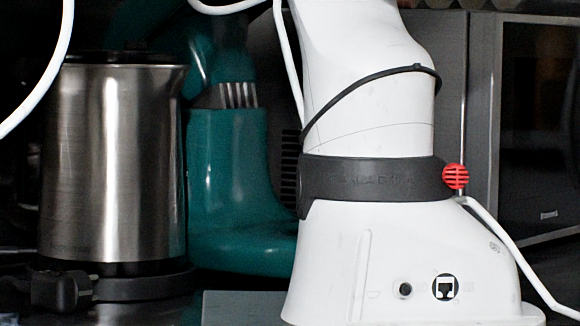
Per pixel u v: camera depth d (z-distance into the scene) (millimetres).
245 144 1632
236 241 1511
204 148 1598
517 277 1234
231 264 1512
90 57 1395
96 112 1395
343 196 1204
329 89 1211
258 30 1795
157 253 1418
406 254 1200
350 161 1201
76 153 1400
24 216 1508
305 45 1234
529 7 1859
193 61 1607
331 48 1211
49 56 1433
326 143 1215
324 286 1212
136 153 1402
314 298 1218
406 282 1192
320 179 1215
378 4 1265
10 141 1510
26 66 1495
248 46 1804
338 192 1206
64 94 1407
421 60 1222
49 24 1684
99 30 1759
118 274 1400
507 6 1820
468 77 1647
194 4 1186
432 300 1208
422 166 1215
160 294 1410
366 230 1191
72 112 1402
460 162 1657
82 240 1400
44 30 1678
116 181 1397
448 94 1660
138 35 1621
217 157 1600
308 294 1224
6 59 1629
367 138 1201
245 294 1380
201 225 1573
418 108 1215
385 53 1205
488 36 1630
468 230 1222
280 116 1784
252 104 1663
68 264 1405
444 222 1214
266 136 1671
